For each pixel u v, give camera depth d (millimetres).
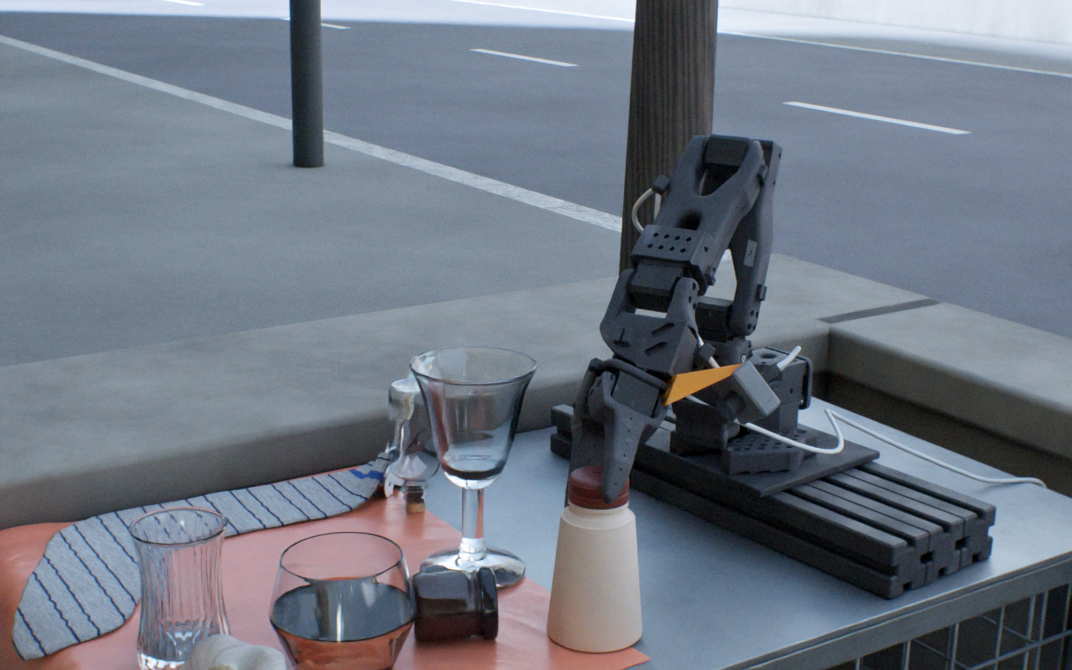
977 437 1417
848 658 1018
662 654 957
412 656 948
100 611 986
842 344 1525
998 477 1259
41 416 1246
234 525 1133
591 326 1530
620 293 1021
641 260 1030
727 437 1146
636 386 971
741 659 952
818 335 1533
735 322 1091
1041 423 1325
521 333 1502
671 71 4011
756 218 1095
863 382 1508
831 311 1598
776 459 1133
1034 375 1387
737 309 1091
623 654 955
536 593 1038
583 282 1706
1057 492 1345
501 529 1146
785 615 1011
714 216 1043
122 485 1162
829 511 1080
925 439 1473
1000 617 1117
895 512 1079
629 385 969
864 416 1541
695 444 1172
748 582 1060
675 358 980
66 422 1232
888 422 1513
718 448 1129
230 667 836
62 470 1136
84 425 1226
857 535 1046
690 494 1176
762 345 1494
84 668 922
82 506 1148
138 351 1428
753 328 1104
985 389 1375
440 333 1499
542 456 1297
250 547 1105
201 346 1446
